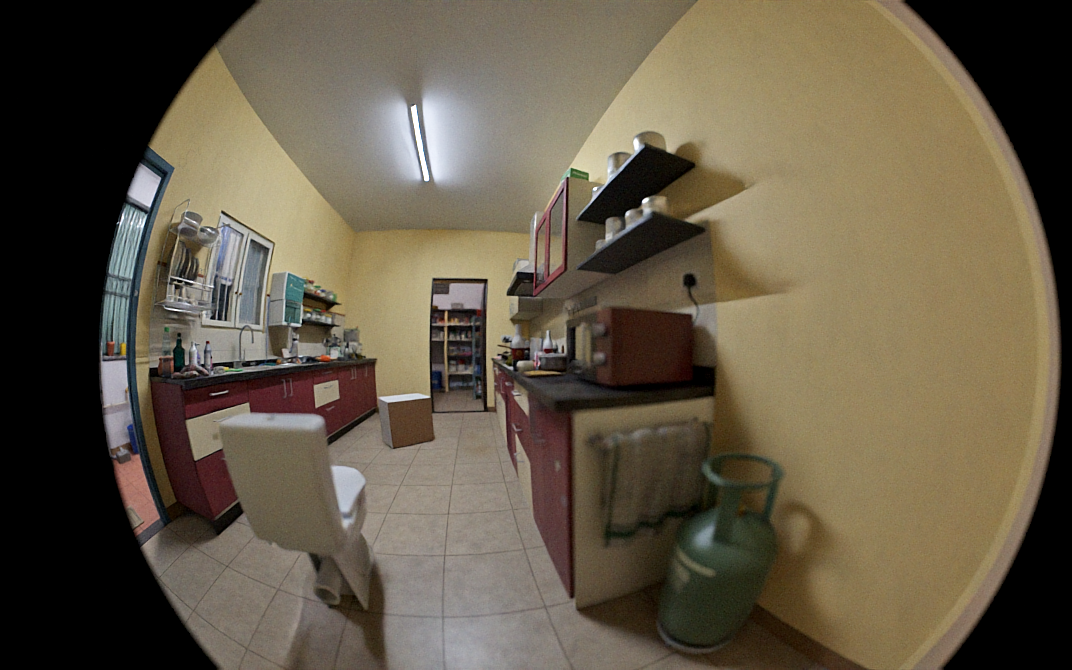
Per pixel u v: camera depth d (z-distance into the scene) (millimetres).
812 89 359
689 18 635
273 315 1513
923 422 266
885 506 313
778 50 374
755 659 381
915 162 184
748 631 517
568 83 1361
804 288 596
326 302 2581
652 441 723
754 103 582
